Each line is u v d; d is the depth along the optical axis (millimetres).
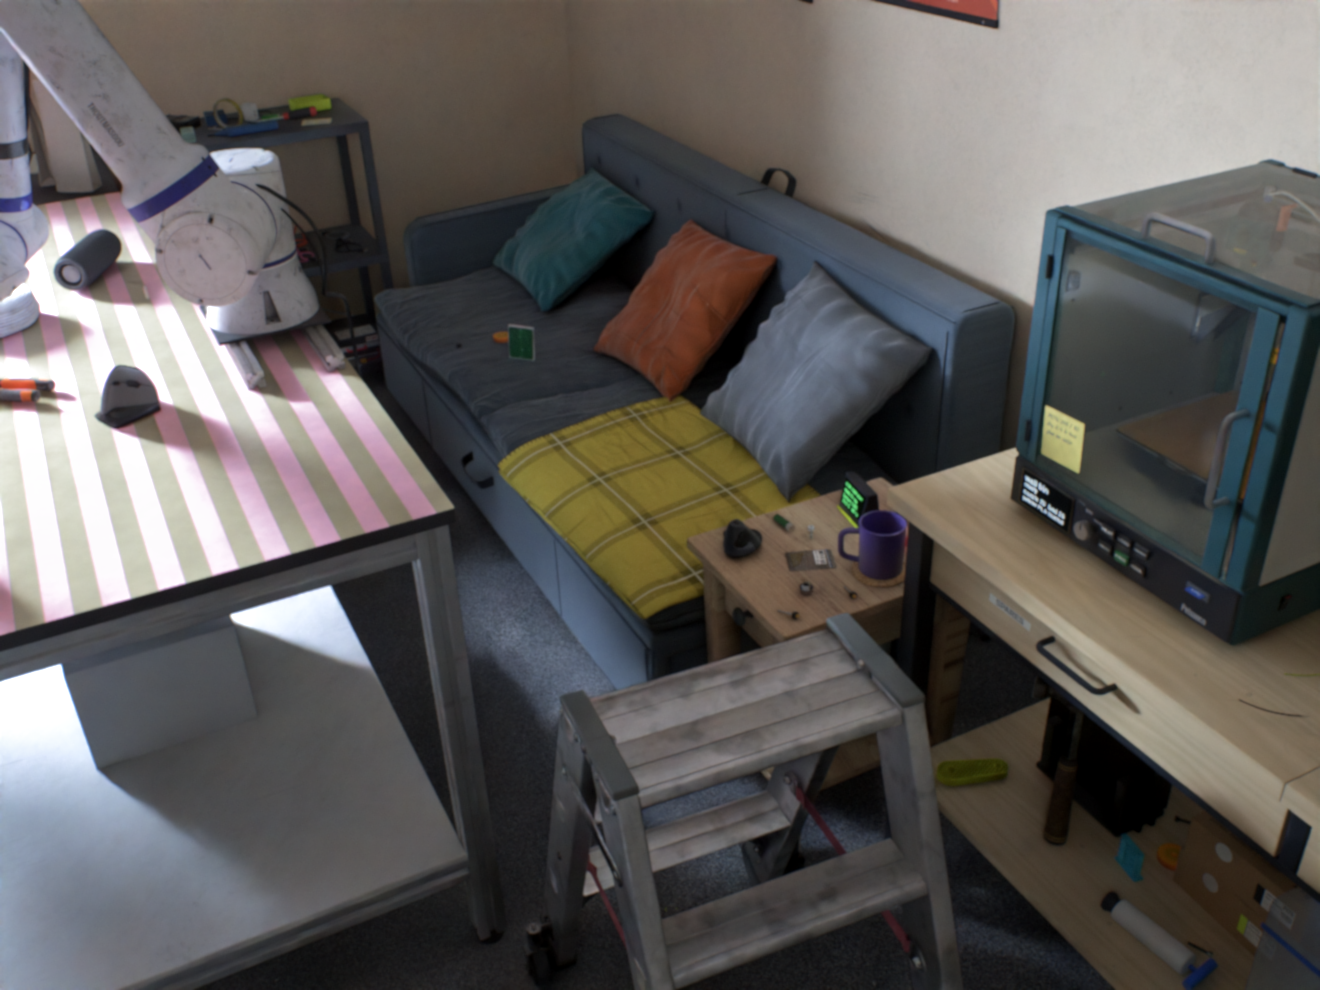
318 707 2442
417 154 4238
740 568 2231
